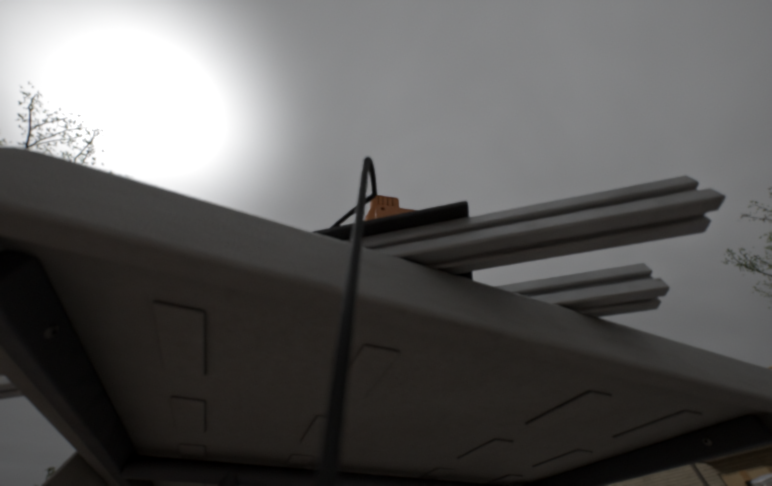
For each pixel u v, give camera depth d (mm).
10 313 152
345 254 169
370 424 334
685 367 228
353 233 111
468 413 316
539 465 455
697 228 181
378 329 208
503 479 514
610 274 238
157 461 373
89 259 160
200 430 330
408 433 356
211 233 142
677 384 223
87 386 236
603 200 188
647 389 282
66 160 141
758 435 318
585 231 181
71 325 199
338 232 216
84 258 159
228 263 135
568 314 218
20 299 155
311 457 409
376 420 326
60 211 119
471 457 419
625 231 185
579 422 339
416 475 498
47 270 165
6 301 148
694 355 250
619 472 425
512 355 235
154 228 131
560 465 468
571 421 337
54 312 180
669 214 173
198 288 177
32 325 168
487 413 317
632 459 415
